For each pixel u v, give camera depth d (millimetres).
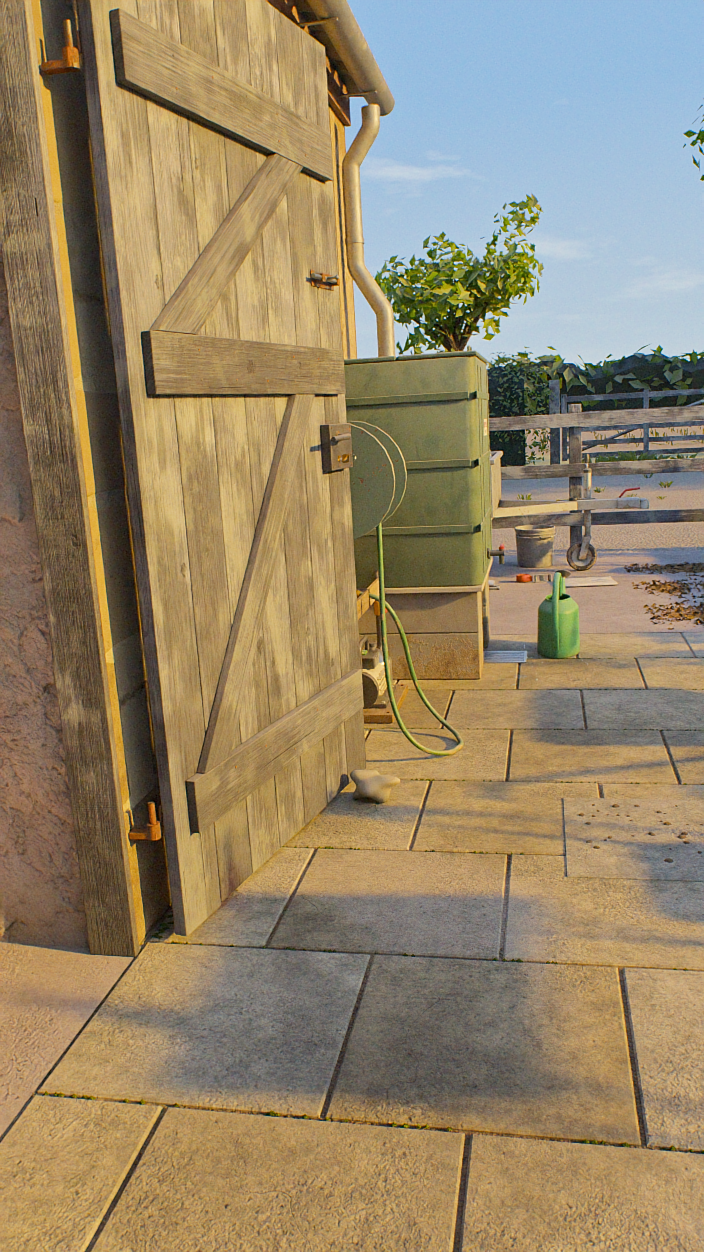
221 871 2189
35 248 1743
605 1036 1693
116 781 1958
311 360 2485
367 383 3787
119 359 1821
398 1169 1421
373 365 3767
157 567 1923
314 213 2530
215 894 2168
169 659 1972
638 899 2153
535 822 2584
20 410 1855
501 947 2004
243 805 2274
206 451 2078
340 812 2725
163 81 1851
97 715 1926
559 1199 1349
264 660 2349
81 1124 1551
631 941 1987
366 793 2725
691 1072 1589
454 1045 1693
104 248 1782
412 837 2551
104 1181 1430
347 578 2803
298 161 2384
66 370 1782
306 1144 1481
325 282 2595
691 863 2299
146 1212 1368
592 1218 1314
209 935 2108
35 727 1990
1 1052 1745
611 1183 1372
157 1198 1392
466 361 3700
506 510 6106
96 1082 1649
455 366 3710
